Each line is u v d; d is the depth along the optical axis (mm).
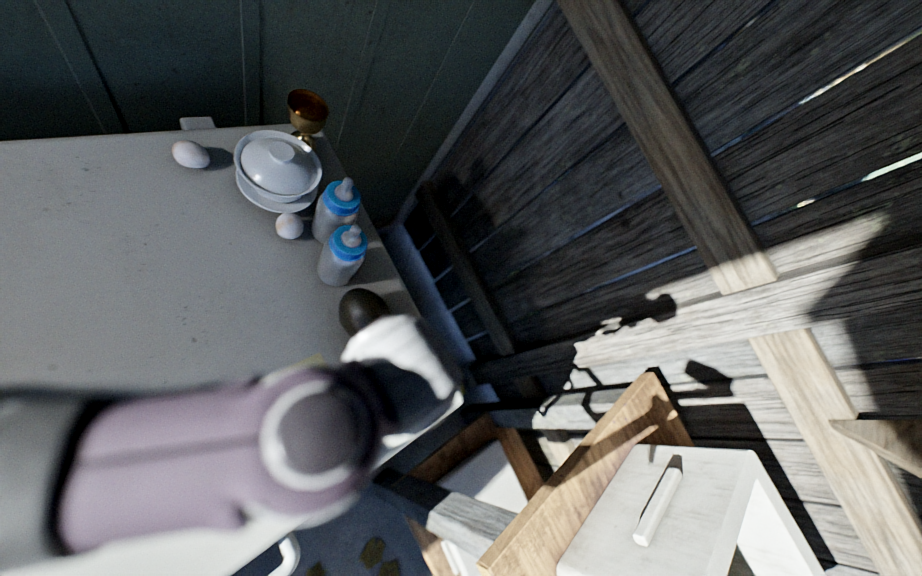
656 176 668
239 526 87
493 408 1248
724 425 792
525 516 531
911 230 490
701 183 619
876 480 592
